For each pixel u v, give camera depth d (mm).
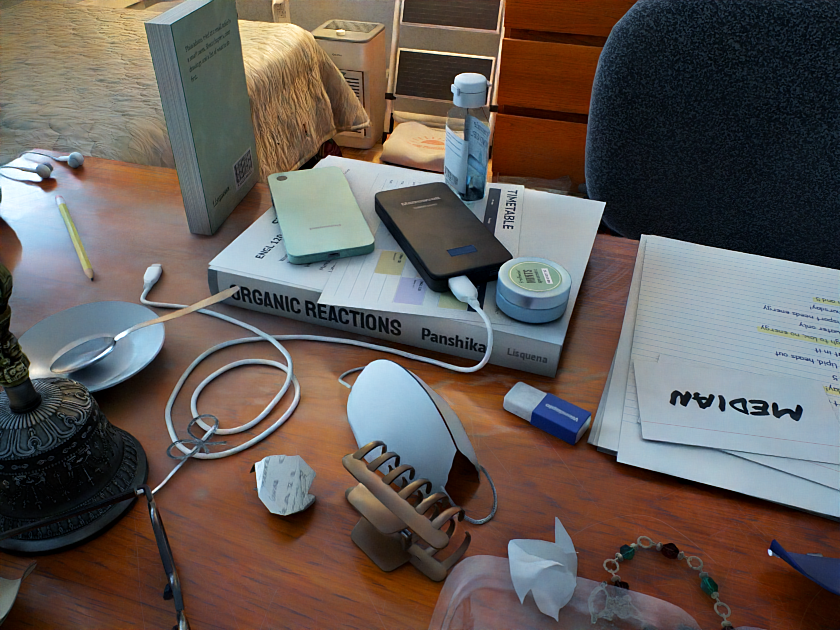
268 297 529
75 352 488
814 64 826
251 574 365
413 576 365
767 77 855
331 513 396
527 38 2044
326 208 594
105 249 616
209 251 615
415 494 406
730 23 843
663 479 418
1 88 1599
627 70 905
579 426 435
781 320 536
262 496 384
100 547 377
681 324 529
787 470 416
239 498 403
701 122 914
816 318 539
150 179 725
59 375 479
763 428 442
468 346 493
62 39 1900
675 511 399
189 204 619
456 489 410
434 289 510
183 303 553
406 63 2470
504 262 517
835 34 805
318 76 2056
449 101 2466
